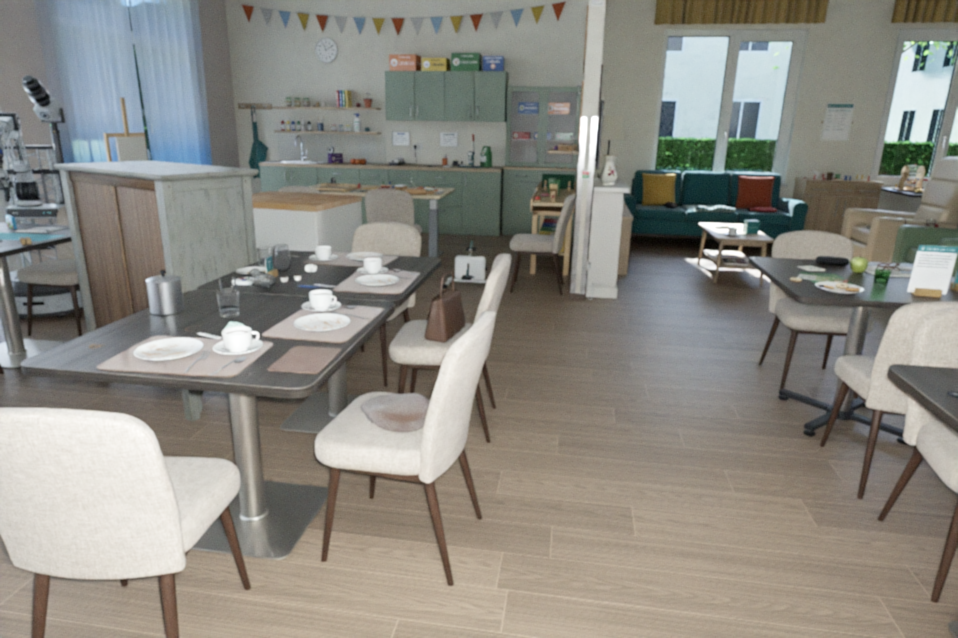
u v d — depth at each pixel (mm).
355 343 2071
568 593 2047
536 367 3948
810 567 2188
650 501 2557
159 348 1961
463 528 2367
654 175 8059
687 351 4274
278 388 1716
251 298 2565
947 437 2111
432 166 8465
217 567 2139
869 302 2687
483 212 8408
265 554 2190
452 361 1816
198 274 3058
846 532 2381
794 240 3803
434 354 2881
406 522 2397
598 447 2979
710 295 5709
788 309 3587
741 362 4090
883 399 2514
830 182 7763
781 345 4423
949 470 1961
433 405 1870
